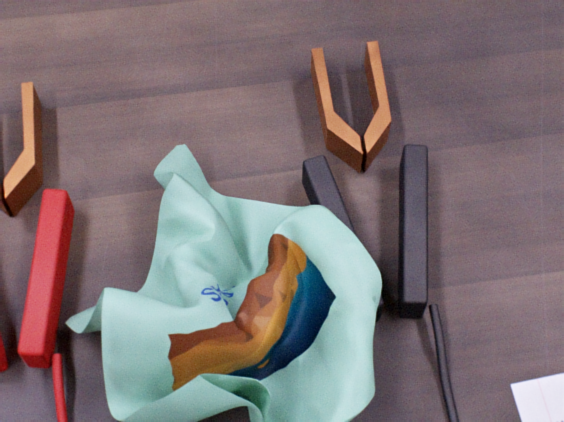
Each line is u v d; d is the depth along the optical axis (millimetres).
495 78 522
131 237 489
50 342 457
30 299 454
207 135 510
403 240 466
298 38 532
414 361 464
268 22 536
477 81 521
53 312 460
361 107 516
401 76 523
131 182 500
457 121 512
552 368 463
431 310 462
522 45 529
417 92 519
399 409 456
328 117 491
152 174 502
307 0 541
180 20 536
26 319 451
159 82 522
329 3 540
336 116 491
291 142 508
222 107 516
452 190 497
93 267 483
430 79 522
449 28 534
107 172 502
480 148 506
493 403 457
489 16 536
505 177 500
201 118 514
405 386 460
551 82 521
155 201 496
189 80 522
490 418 454
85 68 525
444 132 510
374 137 486
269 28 534
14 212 489
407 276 458
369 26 534
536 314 473
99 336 470
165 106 516
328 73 523
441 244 487
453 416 450
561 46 529
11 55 528
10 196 478
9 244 487
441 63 525
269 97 518
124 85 521
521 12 537
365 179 500
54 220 469
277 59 527
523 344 467
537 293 477
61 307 475
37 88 521
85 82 522
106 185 499
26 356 448
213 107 516
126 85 521
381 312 462
